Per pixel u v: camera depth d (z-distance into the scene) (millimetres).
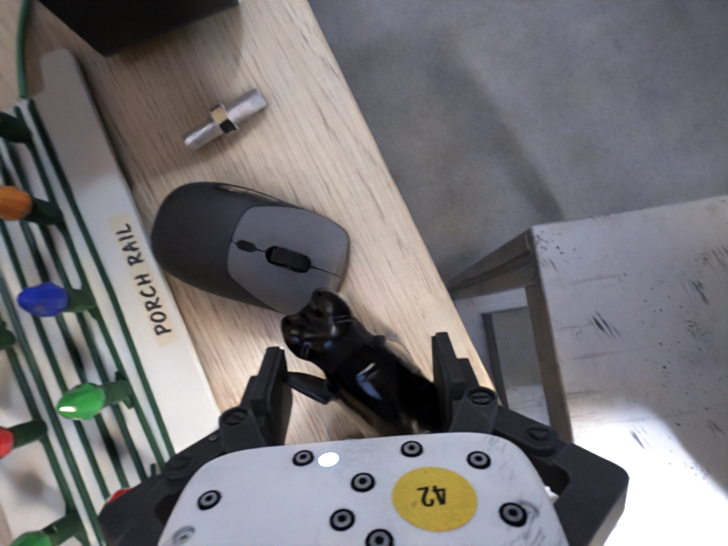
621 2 1170
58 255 279
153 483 149
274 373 186
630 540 300
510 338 876
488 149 1164
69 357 275
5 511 270
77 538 258
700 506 299
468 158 1166
